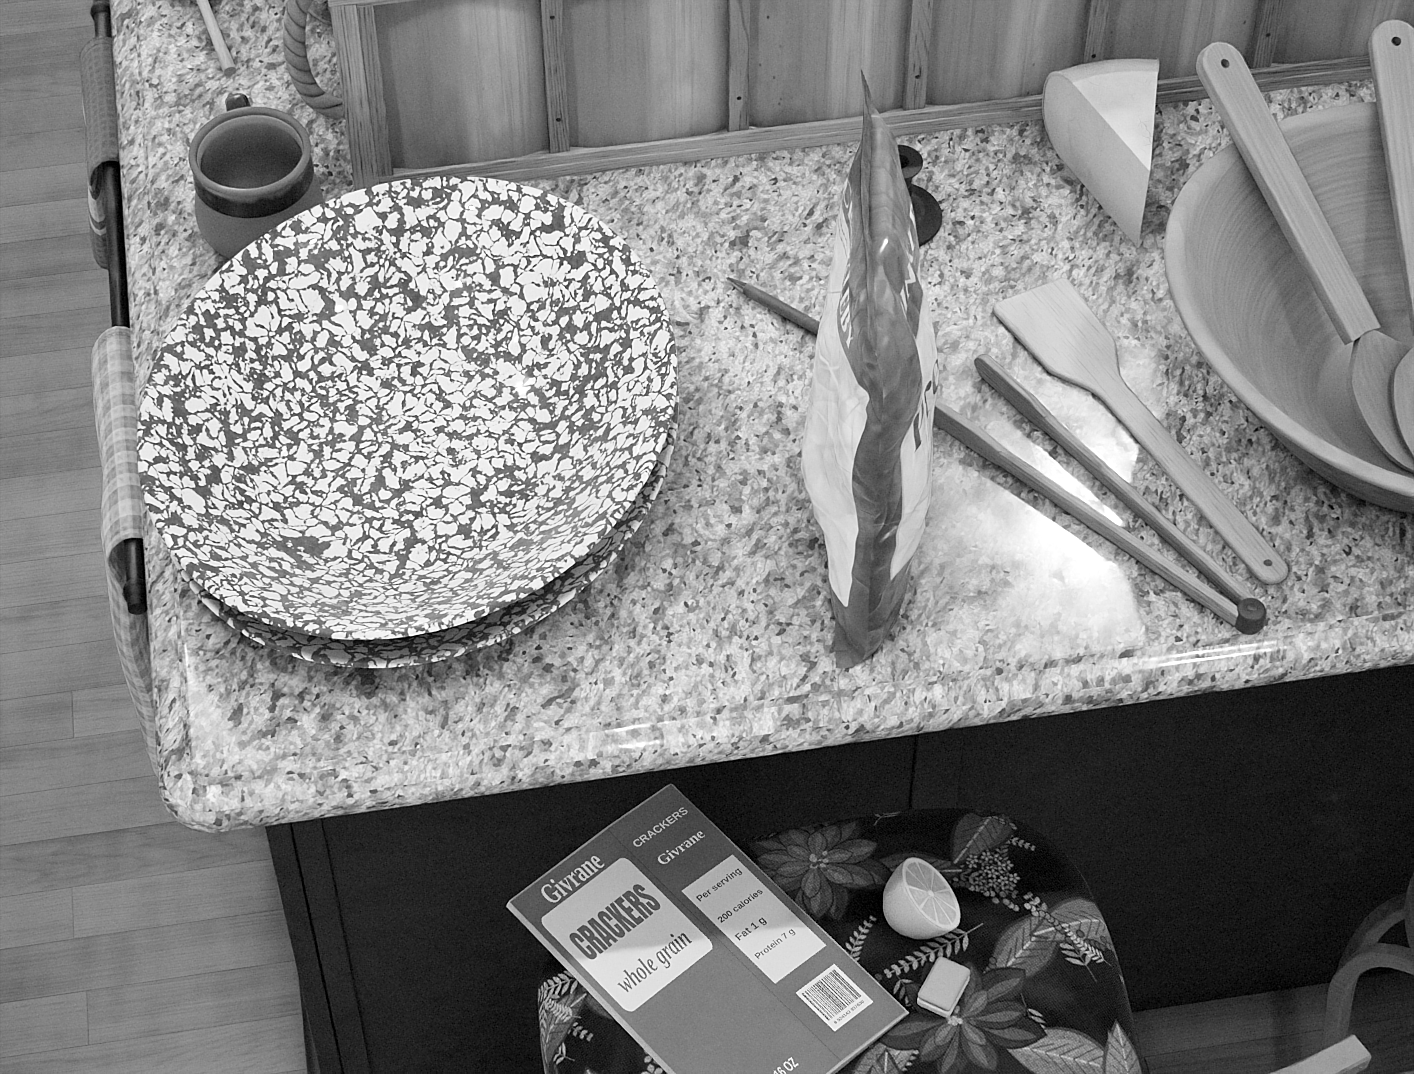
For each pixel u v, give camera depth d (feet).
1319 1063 5.388
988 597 6.192
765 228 6.844
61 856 9.332
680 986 6.717
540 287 6.527
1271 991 9.018
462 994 8.230
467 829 7.581
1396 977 9.045
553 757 5.990
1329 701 7.780
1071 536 6.289
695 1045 6.627
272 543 6.144
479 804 7.500
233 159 6.774
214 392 6.316
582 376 6.412
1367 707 7.834
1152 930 8.593
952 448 6.439
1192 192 6.290
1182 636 6.128
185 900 9.232
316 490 6.297
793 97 6.912
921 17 6.768
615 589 6.209
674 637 6.132
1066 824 8.049
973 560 6.251
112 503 6.901
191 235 6.839
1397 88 6.466
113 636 9.854
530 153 6.939
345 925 7.846
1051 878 6.931
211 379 6.322
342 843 7.536
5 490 10.238
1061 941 6.815
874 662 6.091
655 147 6.924
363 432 6.394
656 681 6.065
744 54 6.767
